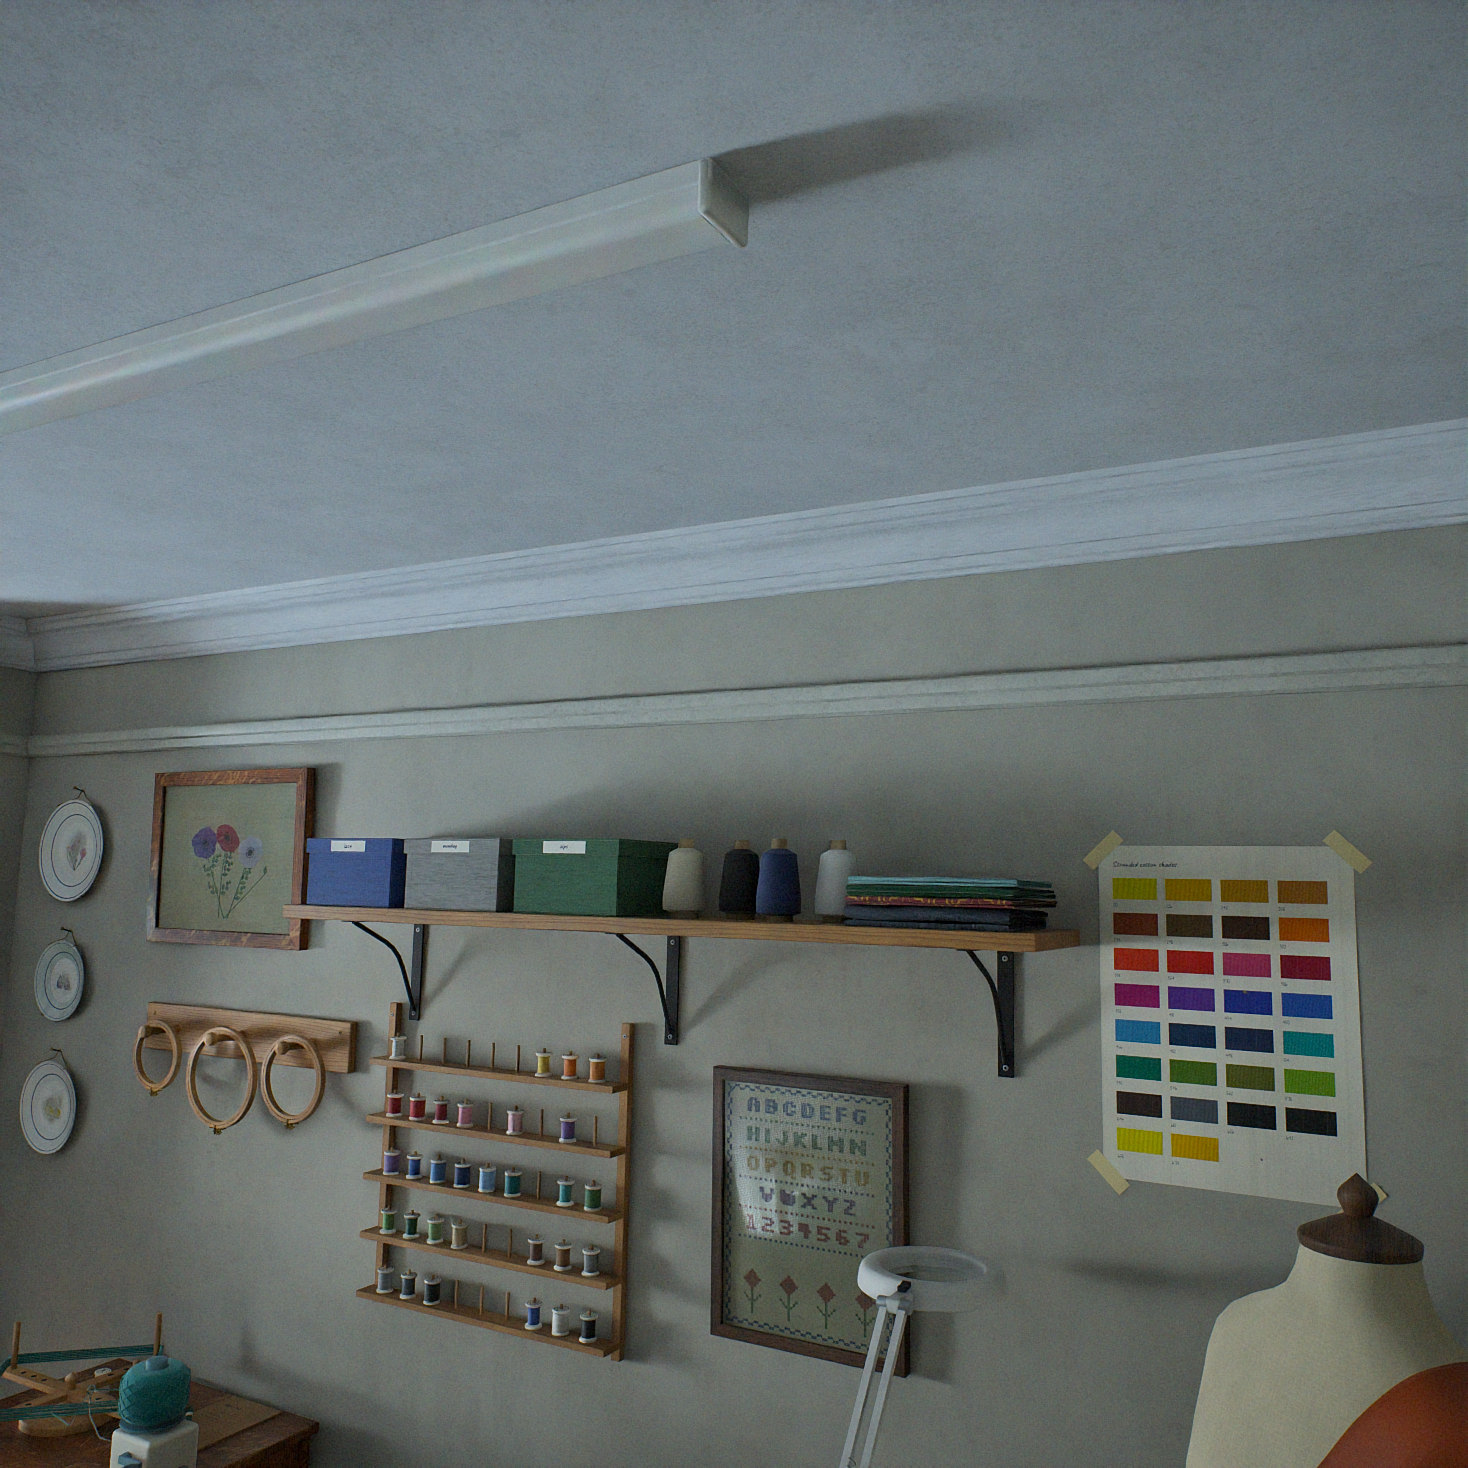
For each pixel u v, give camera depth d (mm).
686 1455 1819
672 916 1759
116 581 2344
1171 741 1611
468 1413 2015
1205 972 1556
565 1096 1999
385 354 1299
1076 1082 1616
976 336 1226
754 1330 1774
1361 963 1475
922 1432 1657
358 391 1400
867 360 1287
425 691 2254
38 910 2730
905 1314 1416
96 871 2614
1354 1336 1092
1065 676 1665
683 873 1753
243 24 800
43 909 2721
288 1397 2205
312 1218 2230
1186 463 1549
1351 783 1504
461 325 1227
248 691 2485
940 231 1032
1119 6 766
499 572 2103
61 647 2744
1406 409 1384
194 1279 2355
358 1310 2152
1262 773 1553
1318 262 1069
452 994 2137
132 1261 2445
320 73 847
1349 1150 1456
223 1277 2319
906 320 1195
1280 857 1531
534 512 1845
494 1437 1985
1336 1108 1468
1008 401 1387
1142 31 787
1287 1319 1154
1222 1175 1518
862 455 1571
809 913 1830
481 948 2119
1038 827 1682
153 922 2507
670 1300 1863
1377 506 1495
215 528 1969
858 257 1078
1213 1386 1205
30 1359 2228
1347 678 1506
